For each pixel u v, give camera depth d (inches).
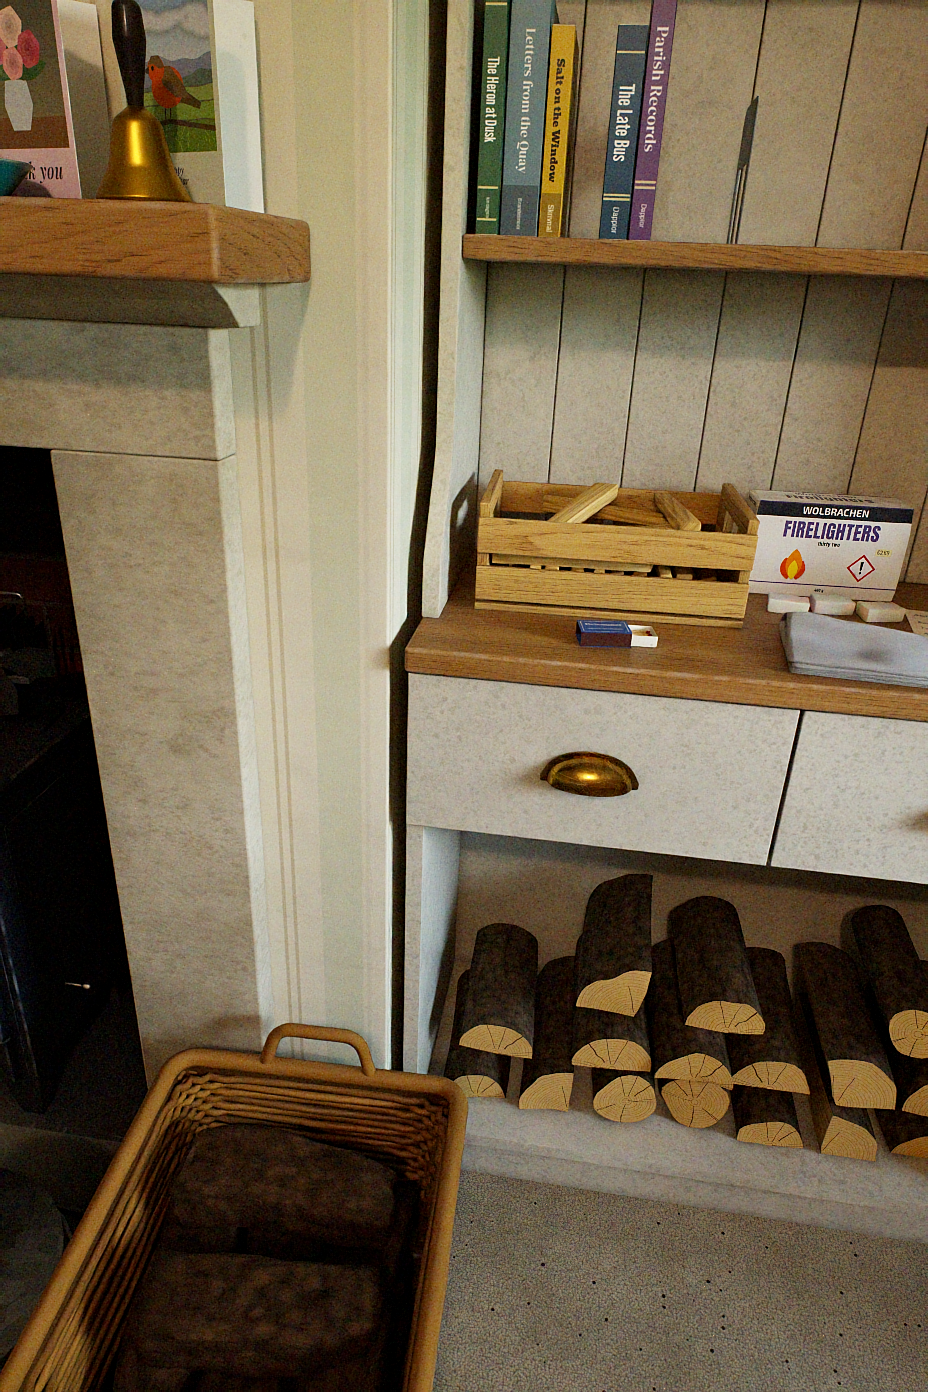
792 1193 47.66
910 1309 45.71
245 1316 33.61
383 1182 38.82
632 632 38.28
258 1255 35.84
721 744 36.57
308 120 29.64
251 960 43.23
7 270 24.87
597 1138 49.46
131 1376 34.21
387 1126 43.63
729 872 55.80
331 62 28.86
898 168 39.73
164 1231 39.32
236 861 40.83
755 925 57.15
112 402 32.77
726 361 43.99
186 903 42.32
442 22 35.40
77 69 29.28
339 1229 38.07
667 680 35.42
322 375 33.00
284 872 42.94
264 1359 33.57
